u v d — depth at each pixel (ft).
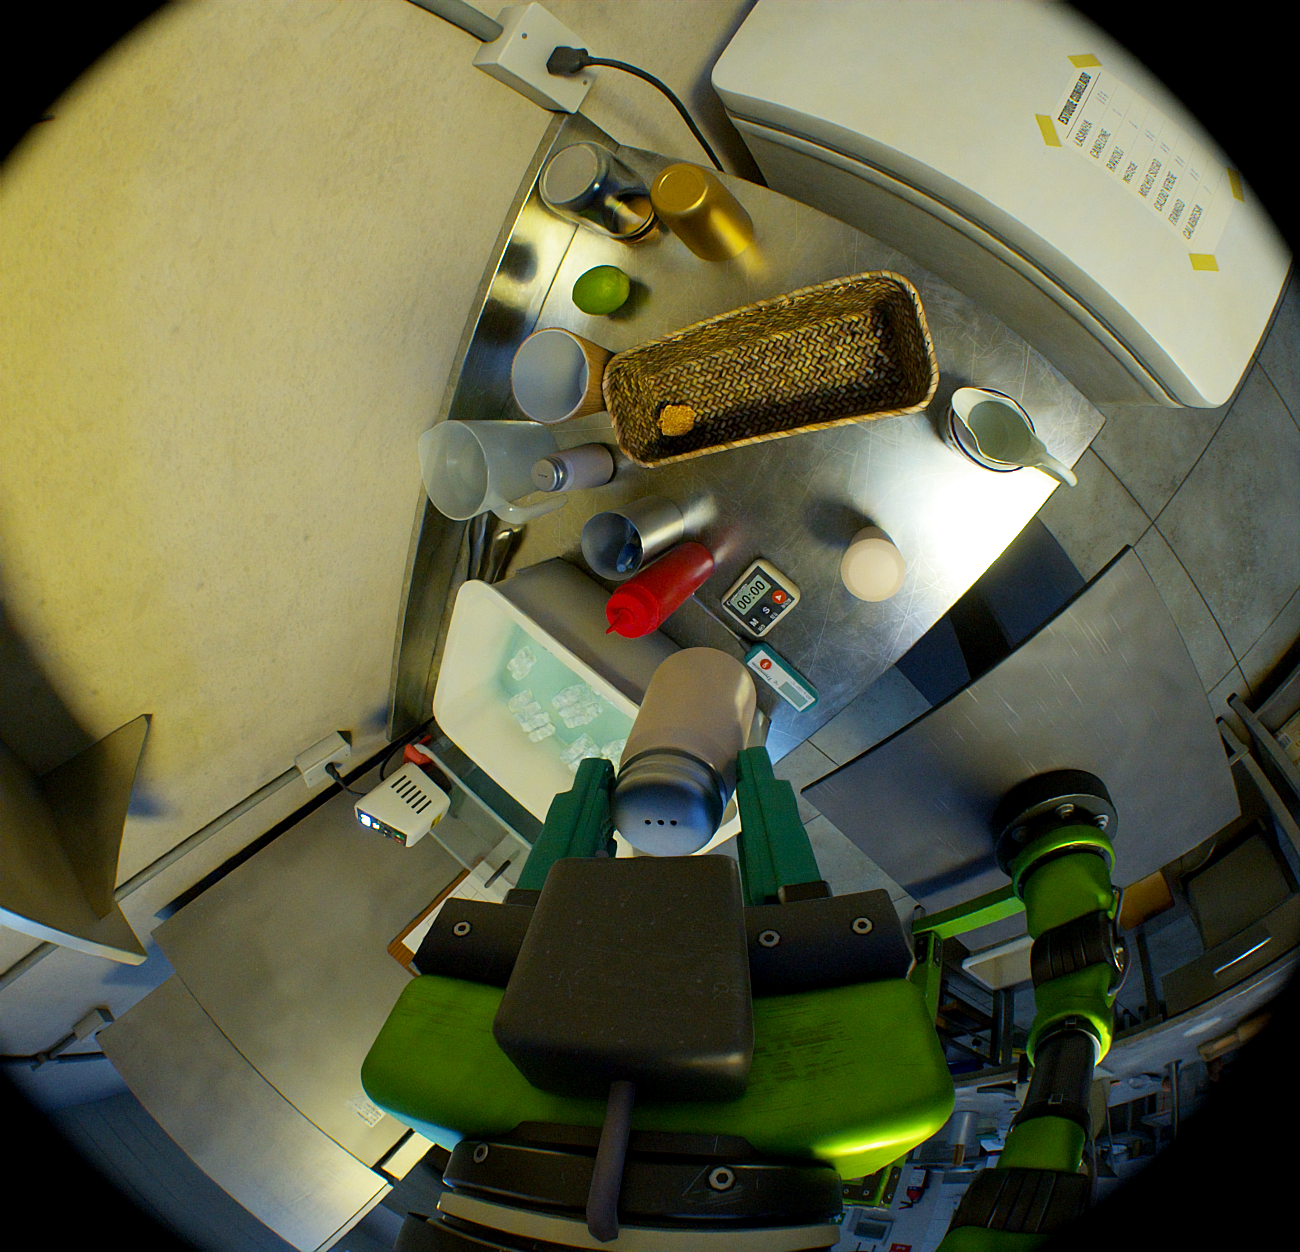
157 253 0.492
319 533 1.634
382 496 1.822
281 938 2.015
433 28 0.471
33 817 0.594
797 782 5.301
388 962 2.261
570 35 0.619
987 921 1.279
